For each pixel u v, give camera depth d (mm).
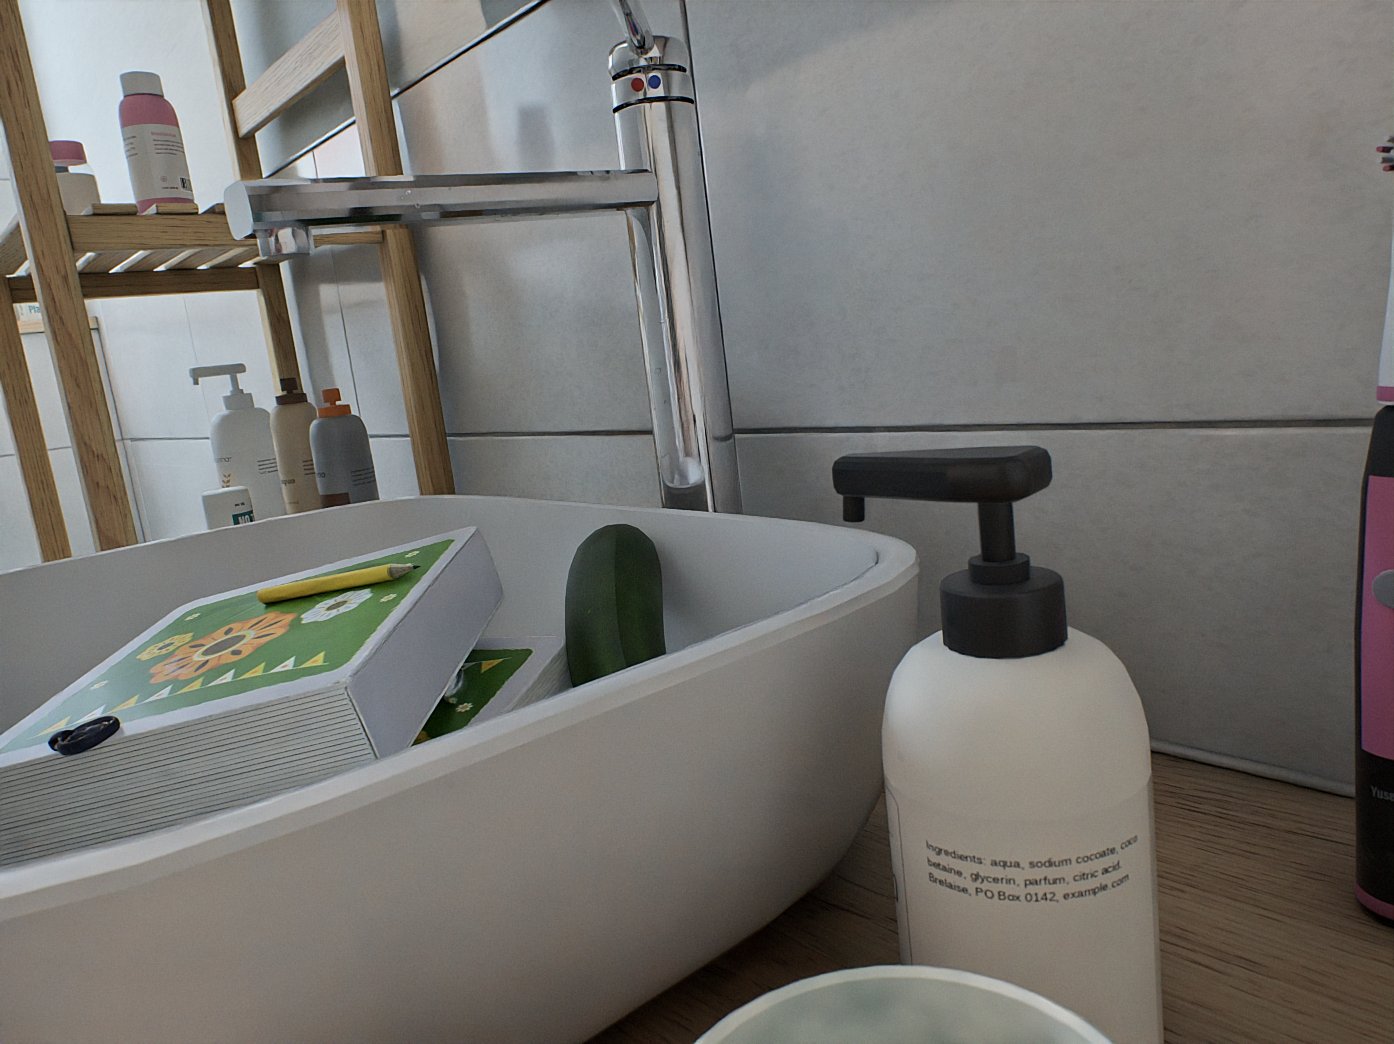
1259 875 355
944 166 485
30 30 1977
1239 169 388
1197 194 401
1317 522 392
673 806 268
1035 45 439
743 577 458
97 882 183
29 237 713
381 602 403
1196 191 401
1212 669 436
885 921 355
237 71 1119
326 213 424
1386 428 296
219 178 1311
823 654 298
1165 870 365
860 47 508
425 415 912
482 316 850
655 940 281
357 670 338
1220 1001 296
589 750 245
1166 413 428
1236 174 389
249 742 339
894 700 254
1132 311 430
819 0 521
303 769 341
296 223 418
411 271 895
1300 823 385
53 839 357
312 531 671
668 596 504
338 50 890
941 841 240
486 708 418
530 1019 257
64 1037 187
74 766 346
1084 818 228
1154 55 402
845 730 315
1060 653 241
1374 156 354
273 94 1022
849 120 522
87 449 743
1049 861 230
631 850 262
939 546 534
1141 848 239
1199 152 397
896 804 254
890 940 343
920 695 244
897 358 530
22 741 368
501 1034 251
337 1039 217
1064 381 461
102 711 374
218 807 348
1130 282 428
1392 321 292
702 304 549
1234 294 398
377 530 686
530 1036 261
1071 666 236
